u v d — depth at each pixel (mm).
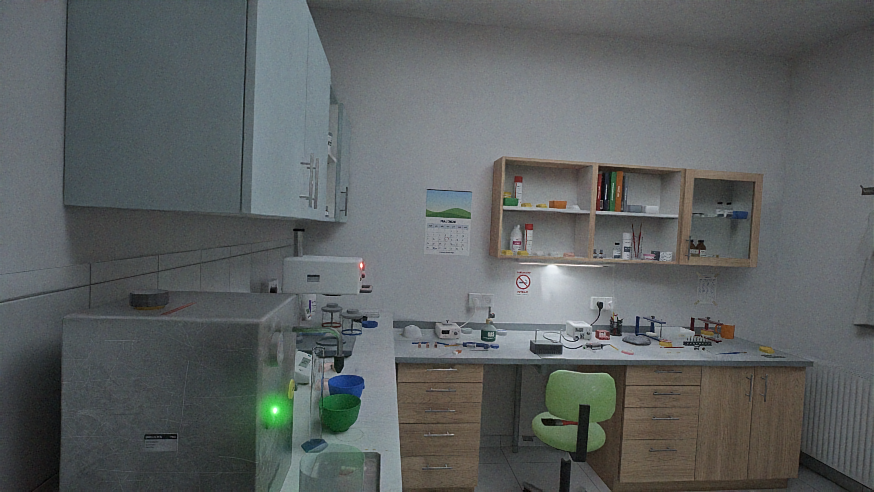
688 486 2478
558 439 1980
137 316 671
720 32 2736
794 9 2429
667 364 2336
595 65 2879
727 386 2417
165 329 671
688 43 2909
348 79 2692
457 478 2250
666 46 2933
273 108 922
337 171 2219
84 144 761
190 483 685
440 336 2535
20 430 688
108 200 770
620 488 2428
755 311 3090
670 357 2387
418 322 2784
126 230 951
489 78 2797
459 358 2197
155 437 675
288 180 1086
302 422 1194
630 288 2969
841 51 2718
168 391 675
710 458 2421
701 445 2412
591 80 2879
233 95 788
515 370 2893
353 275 1794
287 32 1013
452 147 2786
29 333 697
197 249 1312
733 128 3015
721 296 3054
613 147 2916
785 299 3027
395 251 2767
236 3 783
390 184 2747
